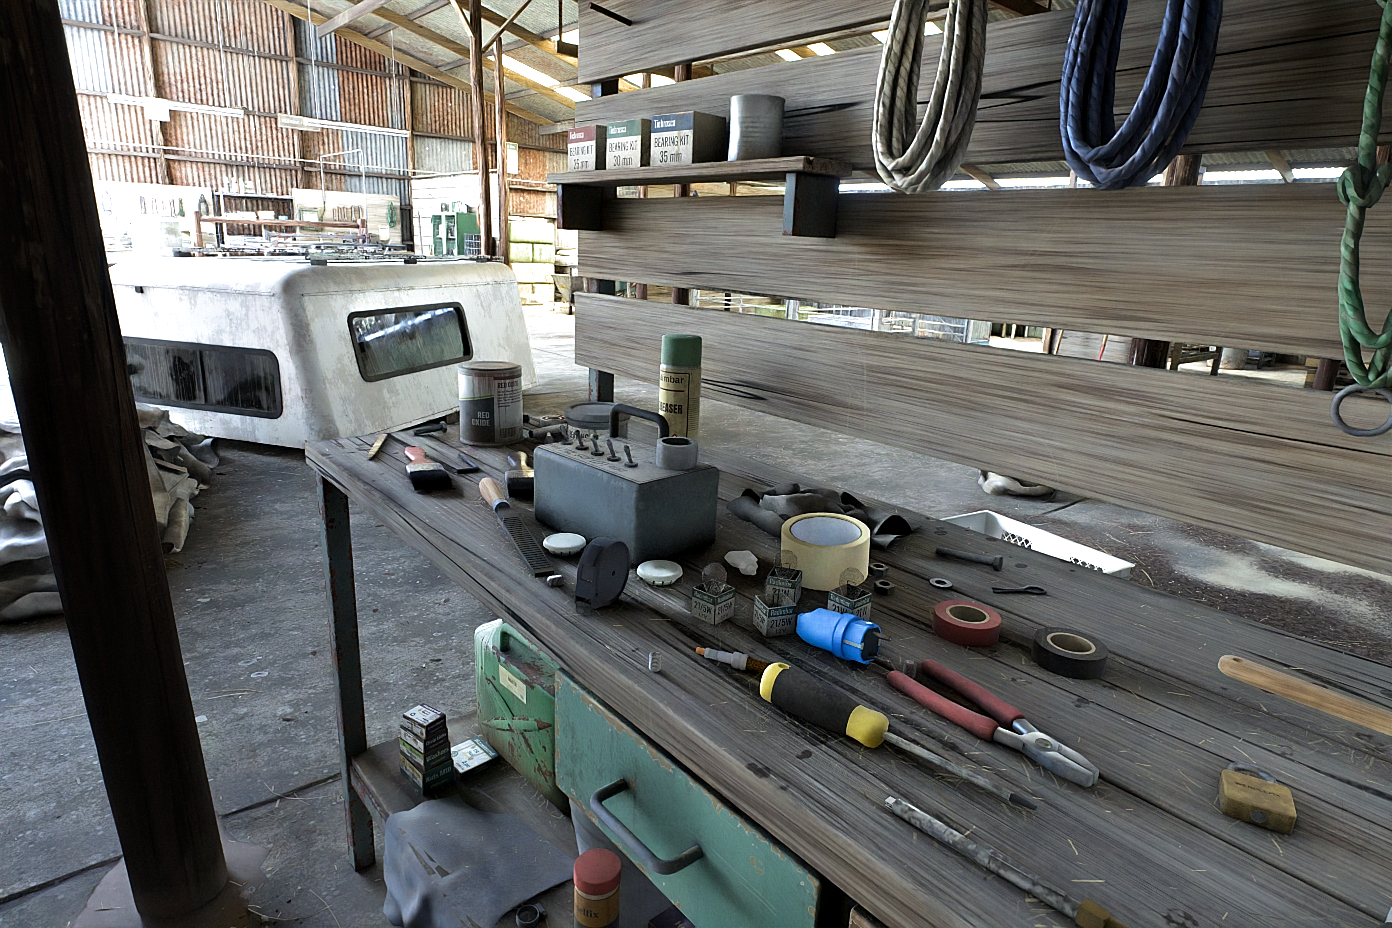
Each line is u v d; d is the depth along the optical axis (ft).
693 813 2.024
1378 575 10.820
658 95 4.422
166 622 4.381
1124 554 11.163
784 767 1.851
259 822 5.460
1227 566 10.904
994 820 1.708
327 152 42.868
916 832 1.662
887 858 1.587
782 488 3.633
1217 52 2.424
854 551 2.778
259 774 5.936
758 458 15.389
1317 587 10.317
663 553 2.989
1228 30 2.396
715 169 3.700
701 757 1.972
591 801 2.177
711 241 4.258
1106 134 2.453
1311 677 2.367
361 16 36.474
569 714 2.465
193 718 4.630
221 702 6.806
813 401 3.864
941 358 3.295
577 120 5.051
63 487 3.897
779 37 3.713
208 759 6.077
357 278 14.705
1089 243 2.786
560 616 2.541
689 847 2.059
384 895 4.907
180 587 8.907
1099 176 2.378
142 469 4.192
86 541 3.999
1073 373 2.890
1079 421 2.898
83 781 5.781
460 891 3.881
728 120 4.038
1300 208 2.323
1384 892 1.556
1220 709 2.174
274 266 13.767
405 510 3.441
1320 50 2.240
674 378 4.057
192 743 4.605
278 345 13.381
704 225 4.283
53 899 4.773
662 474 2.971
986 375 3.152
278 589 8.963
